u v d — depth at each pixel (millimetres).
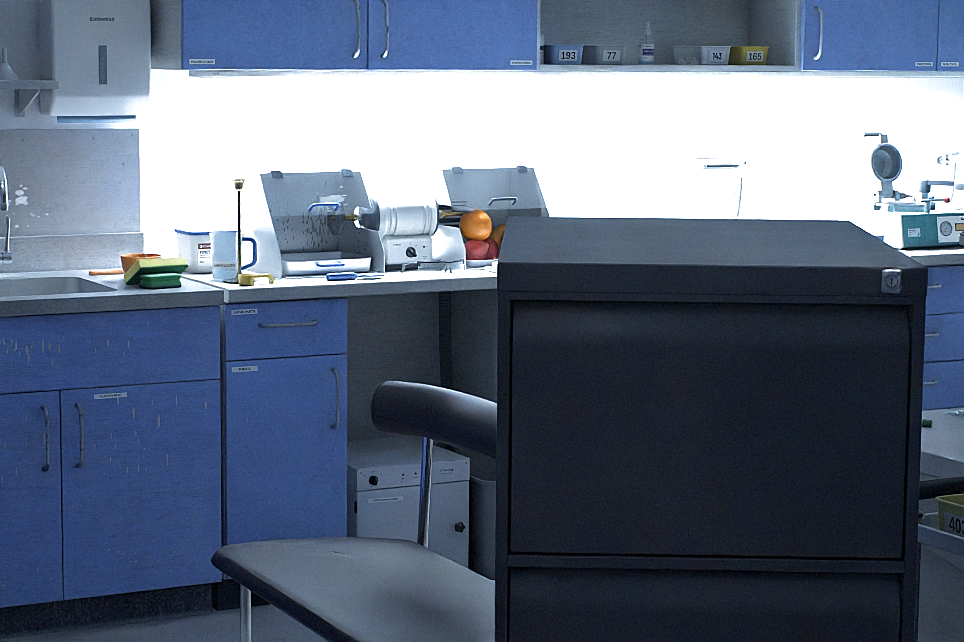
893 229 6975
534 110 6820
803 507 2387
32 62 6039
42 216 6100
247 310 5778
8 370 5468
